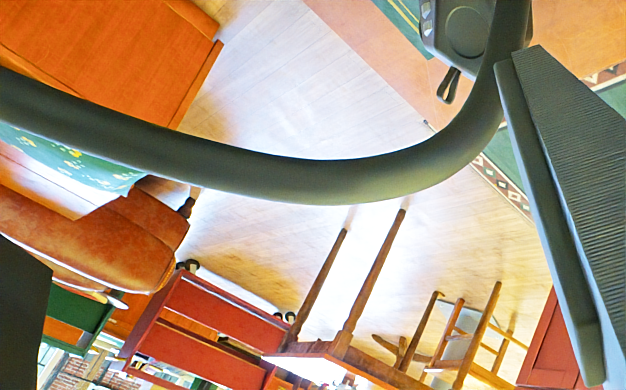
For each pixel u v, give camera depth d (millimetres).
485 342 4042
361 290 2531
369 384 2579
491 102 124
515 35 128
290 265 3966
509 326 3572
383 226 2884
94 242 3098
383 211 2735
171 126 1878
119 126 107
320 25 1789
